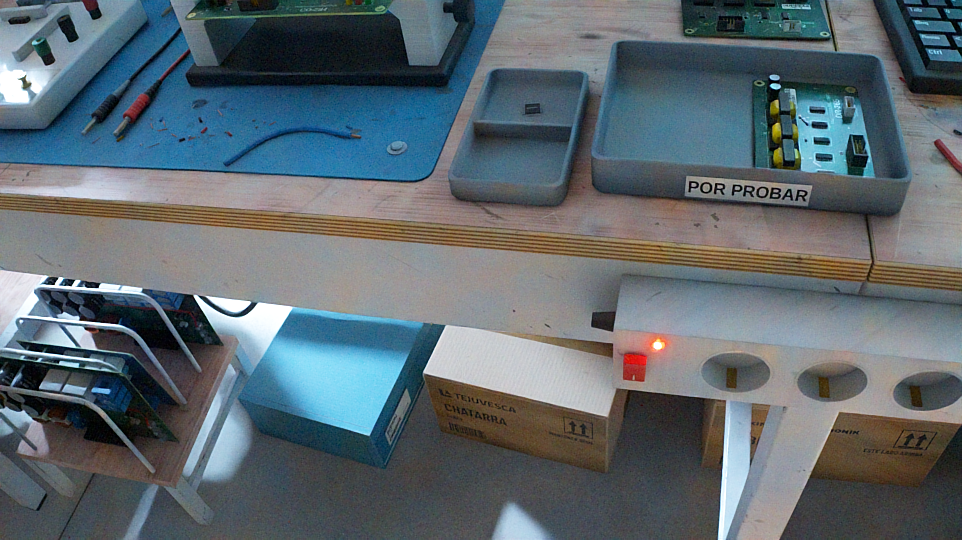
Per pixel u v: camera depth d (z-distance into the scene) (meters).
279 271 0.530
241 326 1.564
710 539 1.139
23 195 0.533
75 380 1.066
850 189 0.400
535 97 0.518
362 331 1.358
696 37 0.553
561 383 1.160
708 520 1.160
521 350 1.212
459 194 0.456
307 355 1.336
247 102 0.567
